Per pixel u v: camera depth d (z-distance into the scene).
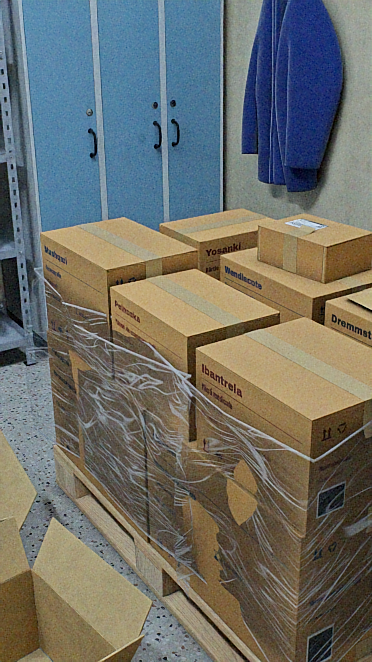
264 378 1.592
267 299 2.148
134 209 3.503
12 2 2.996
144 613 1.651
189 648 2.013
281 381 1.580
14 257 3.613
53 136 3.196
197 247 2.328
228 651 1.973
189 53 3.396
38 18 3.012
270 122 3.181
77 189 3.327
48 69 3.096
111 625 1.704
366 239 2.119
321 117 2.987
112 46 3.204
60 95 3.156
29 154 3.192
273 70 3.069
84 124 3.249
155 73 3.343
